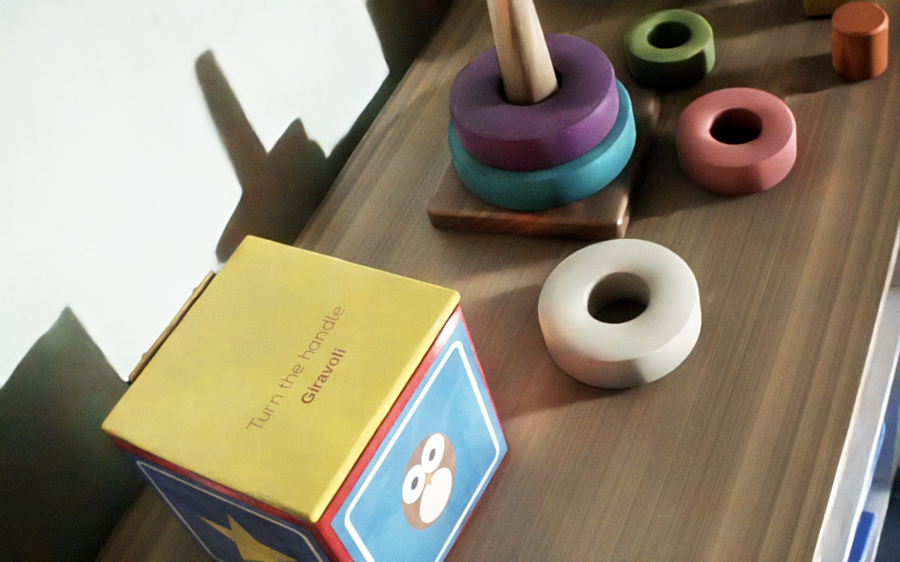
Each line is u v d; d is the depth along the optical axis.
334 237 0.745
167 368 0.526
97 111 0.591
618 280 0.640
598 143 0.679
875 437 0.968
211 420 0.499
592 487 0.580
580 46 0.702
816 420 0.573
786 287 0.632
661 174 0.713
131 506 0.640
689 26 0.762
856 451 0.964
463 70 0.713
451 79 0.825
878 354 1.022
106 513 0.650
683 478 0.570
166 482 0.523
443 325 0.543
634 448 0.589
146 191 0.638
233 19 0.679
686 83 0.756
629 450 0.589
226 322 0.536
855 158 0.683
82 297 0.606
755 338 0.615
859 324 0.604
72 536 0.626
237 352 0.522
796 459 0.561
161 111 0.637
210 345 0.529
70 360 0.605
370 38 0.822
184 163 0.664
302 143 0.769
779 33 0.776
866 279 0.622
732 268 0.651
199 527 0.556
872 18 0.704
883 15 0.703
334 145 0.805
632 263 0.636
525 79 0.668
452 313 0.517
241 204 0.720
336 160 0.811
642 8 0.829
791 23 0.780
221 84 0.681
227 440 0.490
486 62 0.713
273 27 0.717
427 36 0.896
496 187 0.686
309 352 0.512
